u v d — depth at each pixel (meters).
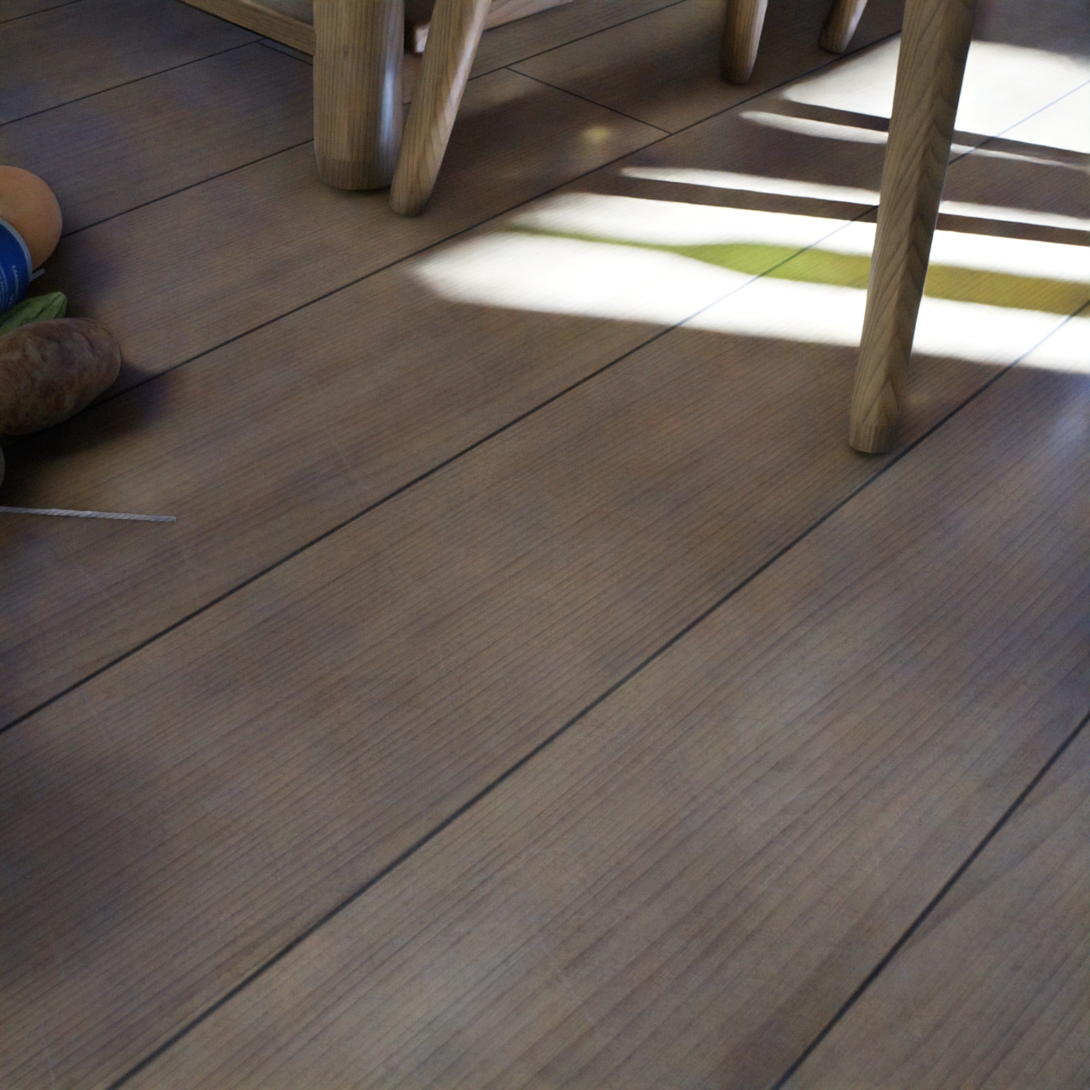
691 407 0.896
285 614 0.735
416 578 0.762
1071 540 0.824
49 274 0.962
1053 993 0.596
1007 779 0.684
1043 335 0.991
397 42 1.026
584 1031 0.569
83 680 0.691
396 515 0.799
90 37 1.262
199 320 0.932
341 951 0.589
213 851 0.622
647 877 0.628
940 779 0.681
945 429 0.898
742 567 0.786
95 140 1.113
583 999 0.580
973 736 0.704
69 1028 0.553
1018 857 0.649
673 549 0.794
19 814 0.629
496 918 0.607
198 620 0.727
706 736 0.692
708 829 0.650
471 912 0.608
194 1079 0.542
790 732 0.698
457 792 0.656
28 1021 0.554
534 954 0.595
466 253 1.018
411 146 1.019
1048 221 1.121
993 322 0.999
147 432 0.840
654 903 0.618
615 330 0.956
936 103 0.778
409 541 0.783
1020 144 1.226
